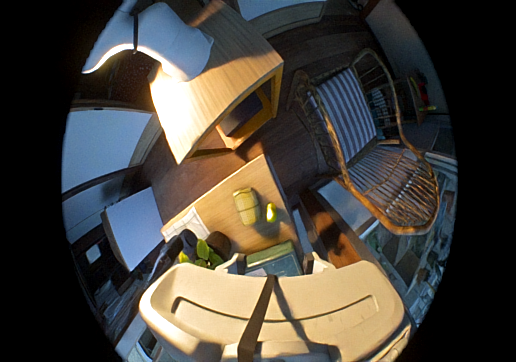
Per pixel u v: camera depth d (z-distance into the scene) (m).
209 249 0.305
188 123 0.321
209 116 0.312
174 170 1.135
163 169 1.153
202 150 0.490
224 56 0.270
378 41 0.481
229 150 0.821
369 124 0.496
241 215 0.332
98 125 0.246
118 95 0.695
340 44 0.686
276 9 0.485
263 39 0.249
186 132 0.327
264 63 0.267
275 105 0.617
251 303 0.063
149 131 0.883
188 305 0.054
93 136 0.232
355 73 0.474
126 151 0.728
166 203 1.241
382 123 0.708
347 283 0.061
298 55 0.796
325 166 0.967
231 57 0.270
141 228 0.951
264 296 0.061
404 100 0.508
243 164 1.042
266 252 0.353
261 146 0.997
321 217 0.612
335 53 0.727
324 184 0.937
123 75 0.581
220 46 0.263
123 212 0.730
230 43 0.259
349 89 0.476
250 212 0.328
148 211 1.115
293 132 0.946
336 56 0.733
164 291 0.053
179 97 0.306
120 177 0.866
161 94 0.308
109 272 1.345
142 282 1.031
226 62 0.274
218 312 0.054
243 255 0.133
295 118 0.922
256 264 0.325
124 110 0.430
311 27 0.692
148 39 0.090
